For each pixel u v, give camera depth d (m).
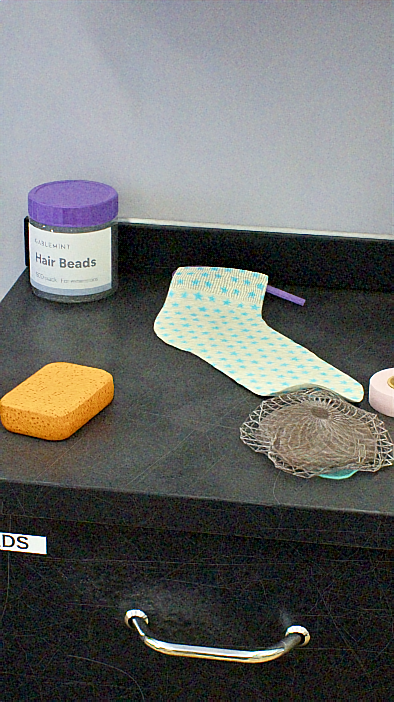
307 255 1.366
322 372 1.207
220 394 1.174
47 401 1.104
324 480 1.053
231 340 1.261
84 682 1.118
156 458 1.079
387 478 1.057
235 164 1.359
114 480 1.050
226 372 1.206
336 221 1.364
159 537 1.062
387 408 1.142
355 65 1.309
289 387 1.148
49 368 1.156
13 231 1.415
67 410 1.095
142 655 1.101
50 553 1.081
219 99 1.339
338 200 1.357
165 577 1.074
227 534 1.040
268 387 1.181
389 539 1.022
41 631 1.107
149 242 1.384
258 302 1.326
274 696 1.097
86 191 1.339
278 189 1.361
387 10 1.288
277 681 1.092
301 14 1.300
